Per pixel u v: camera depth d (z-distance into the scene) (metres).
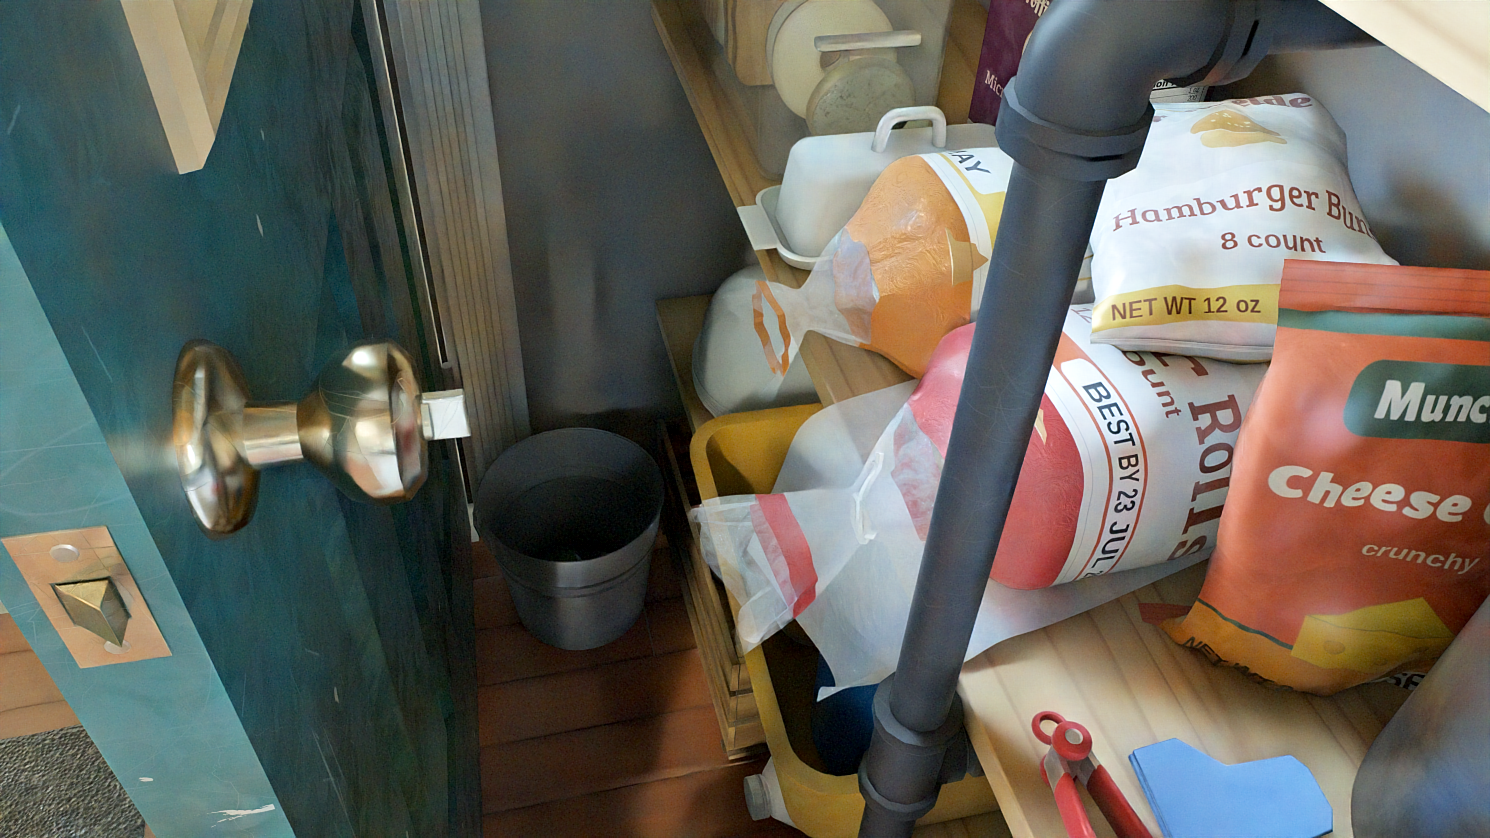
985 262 0.594
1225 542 0.473
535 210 1.198
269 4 0.540
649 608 1.421
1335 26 0.291
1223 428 0.507
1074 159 0.293
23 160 0.249
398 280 0.964
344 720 0.529
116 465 0.284
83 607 0.305
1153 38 0.276
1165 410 0.498
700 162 1.209
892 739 0.493
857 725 0.792
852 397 0.646
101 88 0.302
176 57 0.343
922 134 0.753
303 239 0.560
